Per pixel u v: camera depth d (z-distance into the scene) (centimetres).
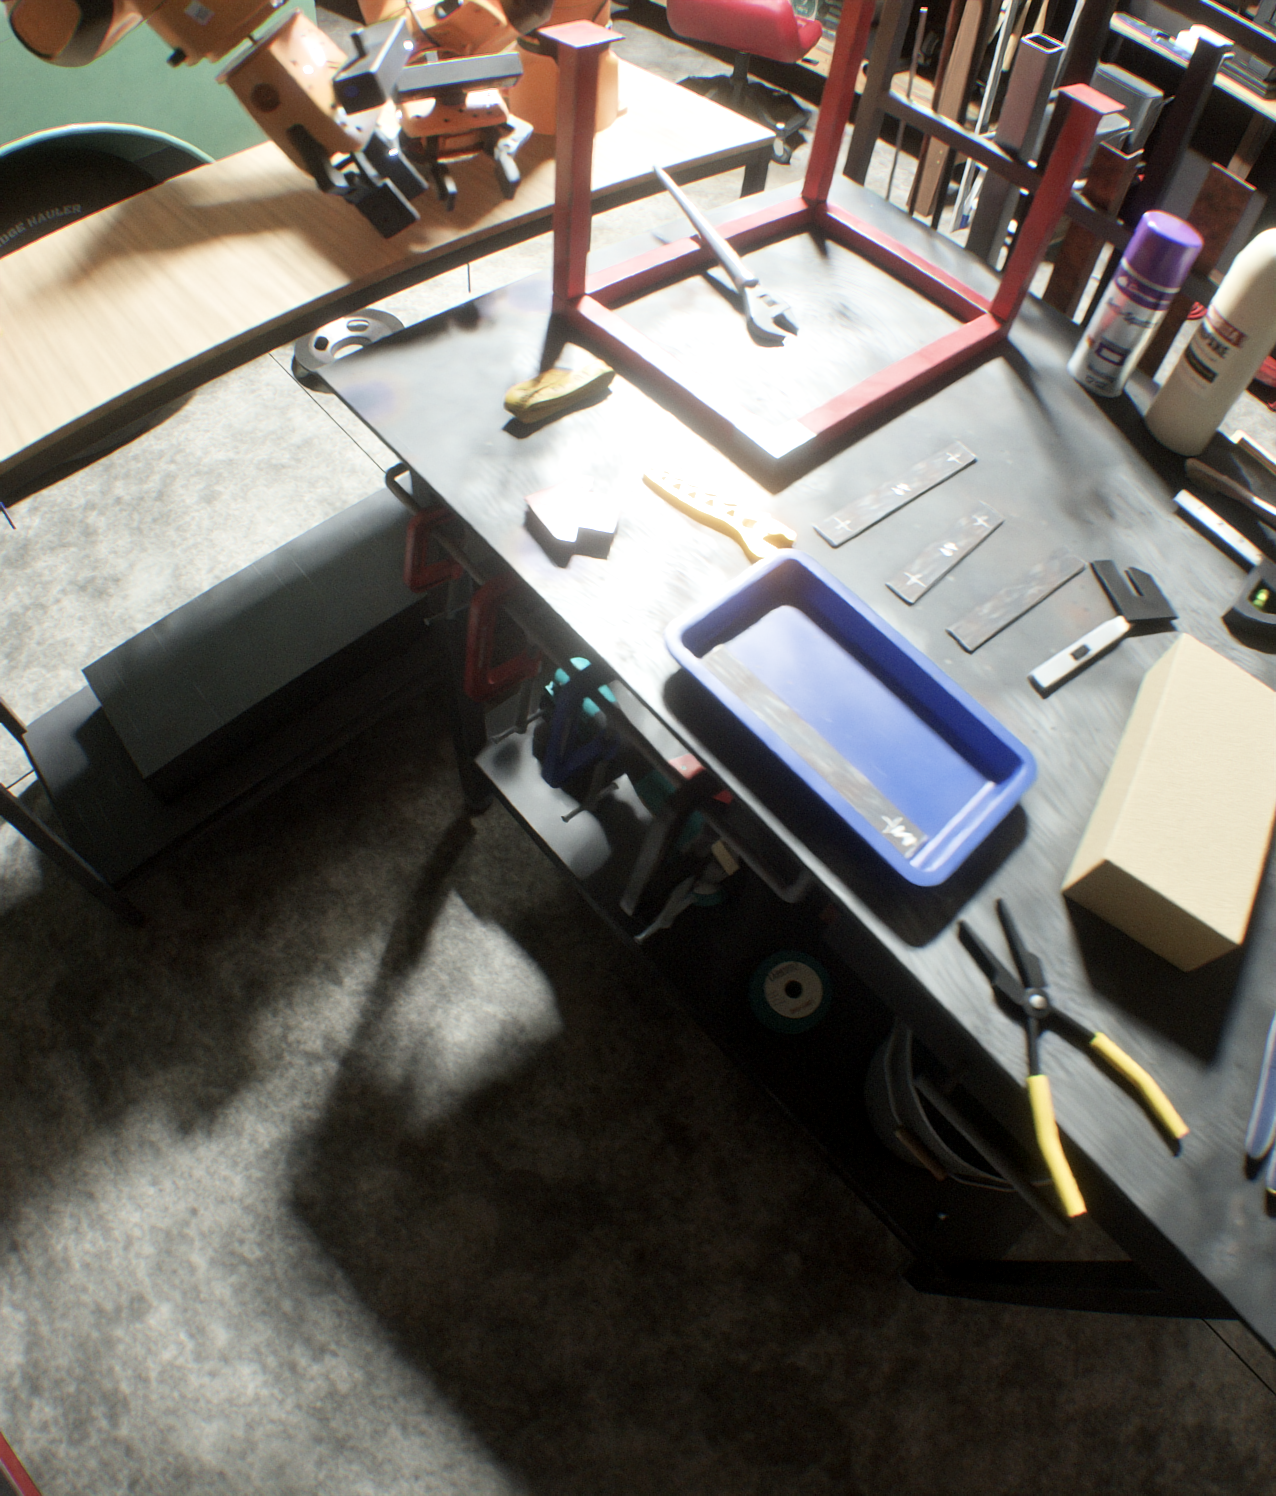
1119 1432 112.7
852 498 77.1
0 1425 99.3
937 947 58.1
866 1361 118.6
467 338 83.8
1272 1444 109.9
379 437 76.8
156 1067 131.0
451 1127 131.9
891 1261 126.4
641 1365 116.8
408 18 74.9
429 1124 131.8
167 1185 122.4
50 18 42.9
